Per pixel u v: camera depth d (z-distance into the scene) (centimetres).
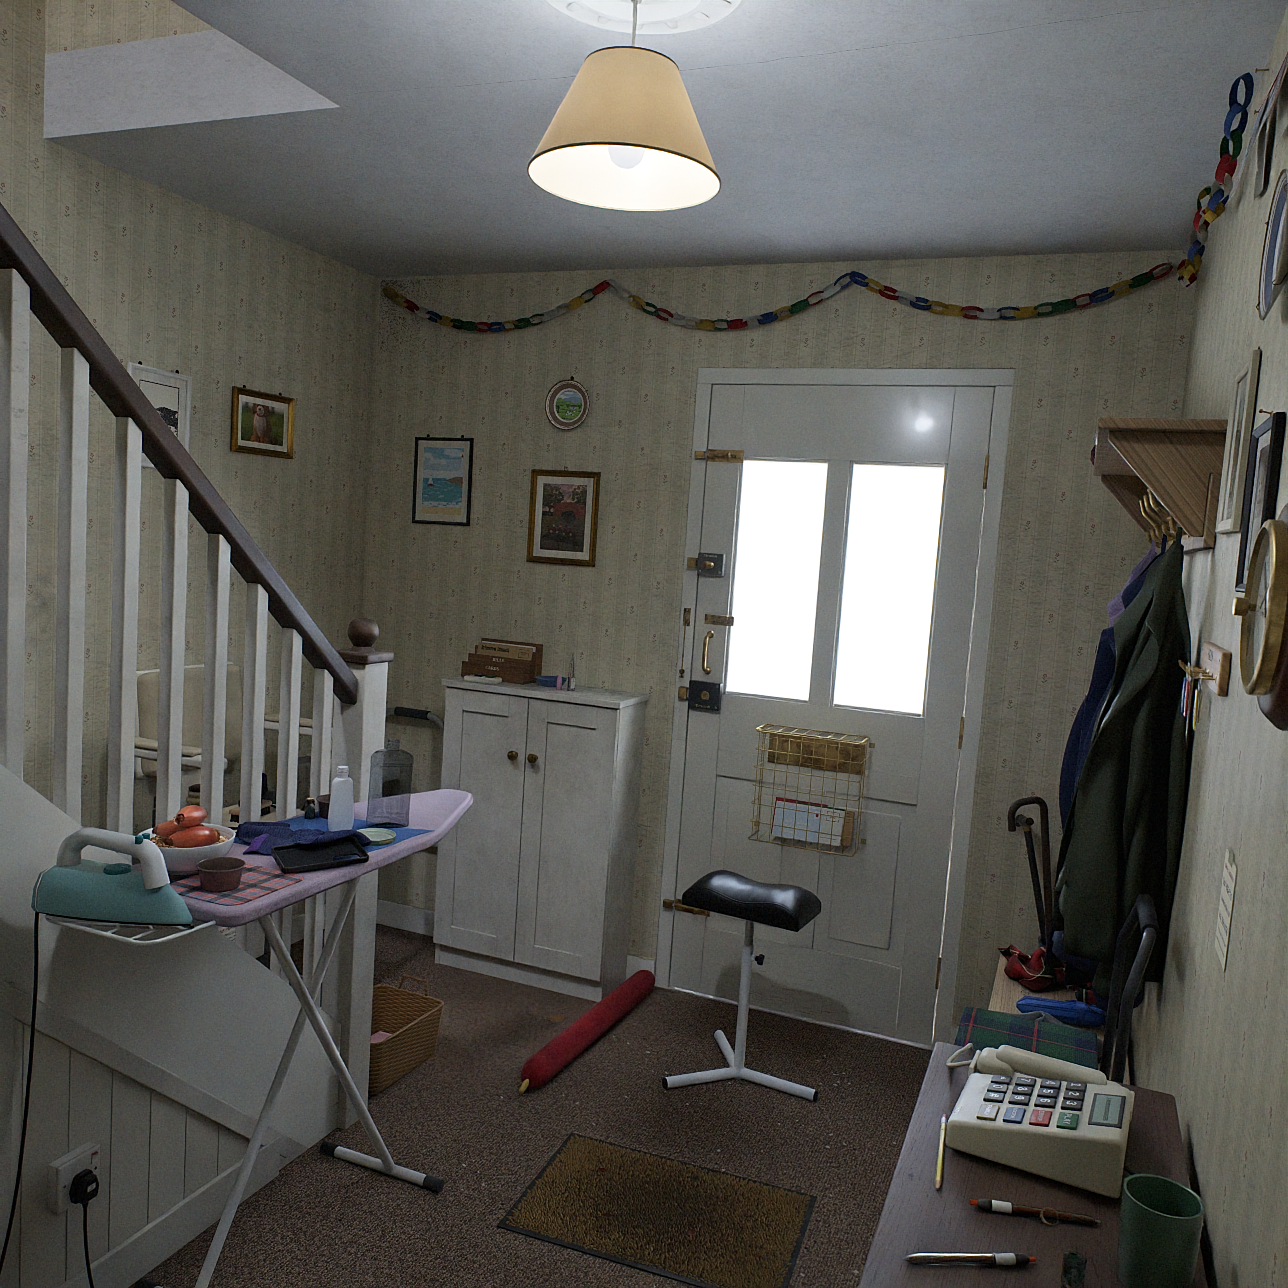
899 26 180.9
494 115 231.4
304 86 235.6
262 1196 238.2
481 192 284.5
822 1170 263.0
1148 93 199.6
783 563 342.2
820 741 338.7
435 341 382.8
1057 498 308.5
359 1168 251.0
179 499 202.2
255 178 285.7
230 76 243.0
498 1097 286.8
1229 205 223.4
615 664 363.9
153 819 297.3
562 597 369.9
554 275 363.8
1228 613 160.9
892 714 330.2
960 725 321.9
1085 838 197.5
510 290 370.4
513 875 356.6
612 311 356.7
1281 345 137.6
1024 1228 118.0
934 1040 331.2
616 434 358.7
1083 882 196.0
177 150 267.7
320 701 247.5
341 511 384.9
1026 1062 143.0
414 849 220.8
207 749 217.0
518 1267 220.8
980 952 324.2
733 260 334.6
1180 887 185.1
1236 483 156.2
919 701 328.7
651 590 357.3
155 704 303.5
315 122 242.6
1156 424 186.5
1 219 163.4
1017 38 182.3
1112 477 276.3
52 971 186.1
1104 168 237.9
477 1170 253.4
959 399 317.3
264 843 208.5
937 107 212.0
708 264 341.3
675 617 354.7
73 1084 192.1
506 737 355.4
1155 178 241.8
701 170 176.8
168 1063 213.2
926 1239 114.9
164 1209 215.6
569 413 363.3
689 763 356.2
